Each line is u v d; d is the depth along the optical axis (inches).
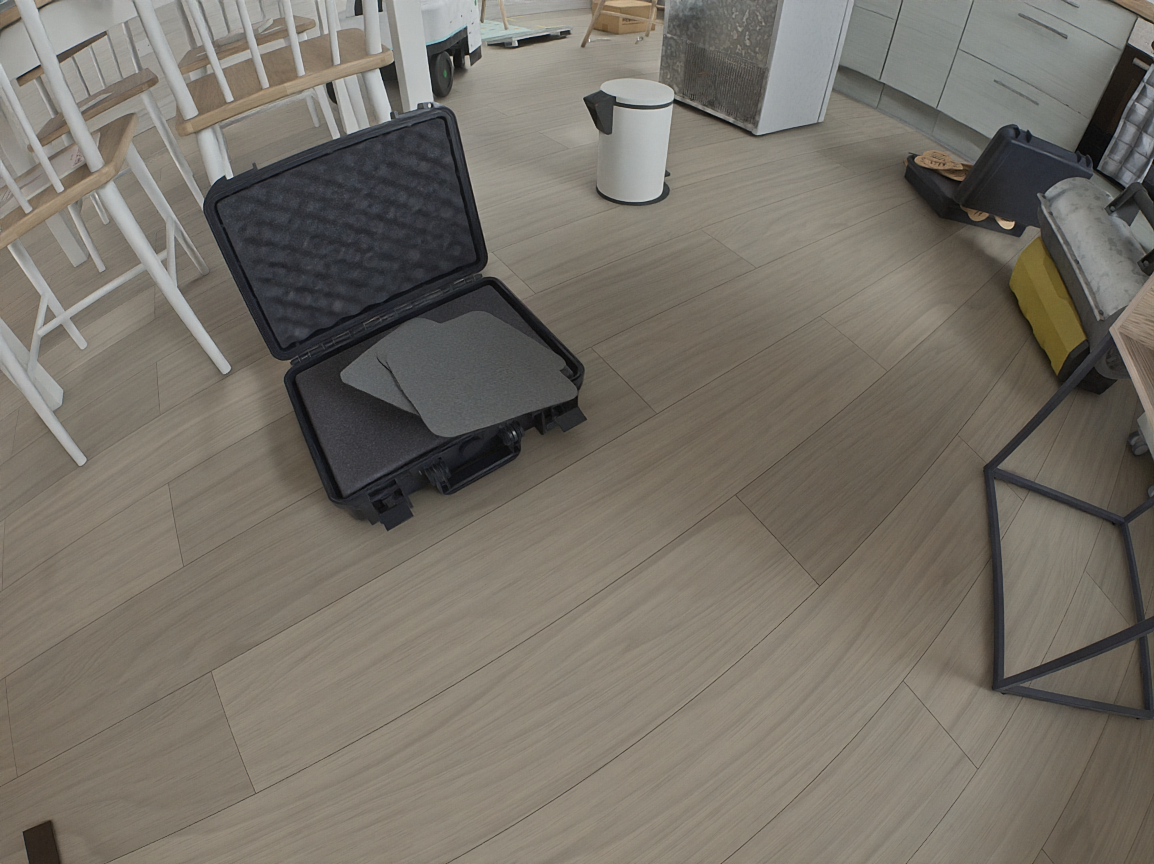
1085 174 36.18
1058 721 19.39
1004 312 40.21
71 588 23.83
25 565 24.29
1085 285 29.45
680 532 27.51
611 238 43.46
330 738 20.82
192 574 25.25
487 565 26.38
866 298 39.77
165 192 55.94
